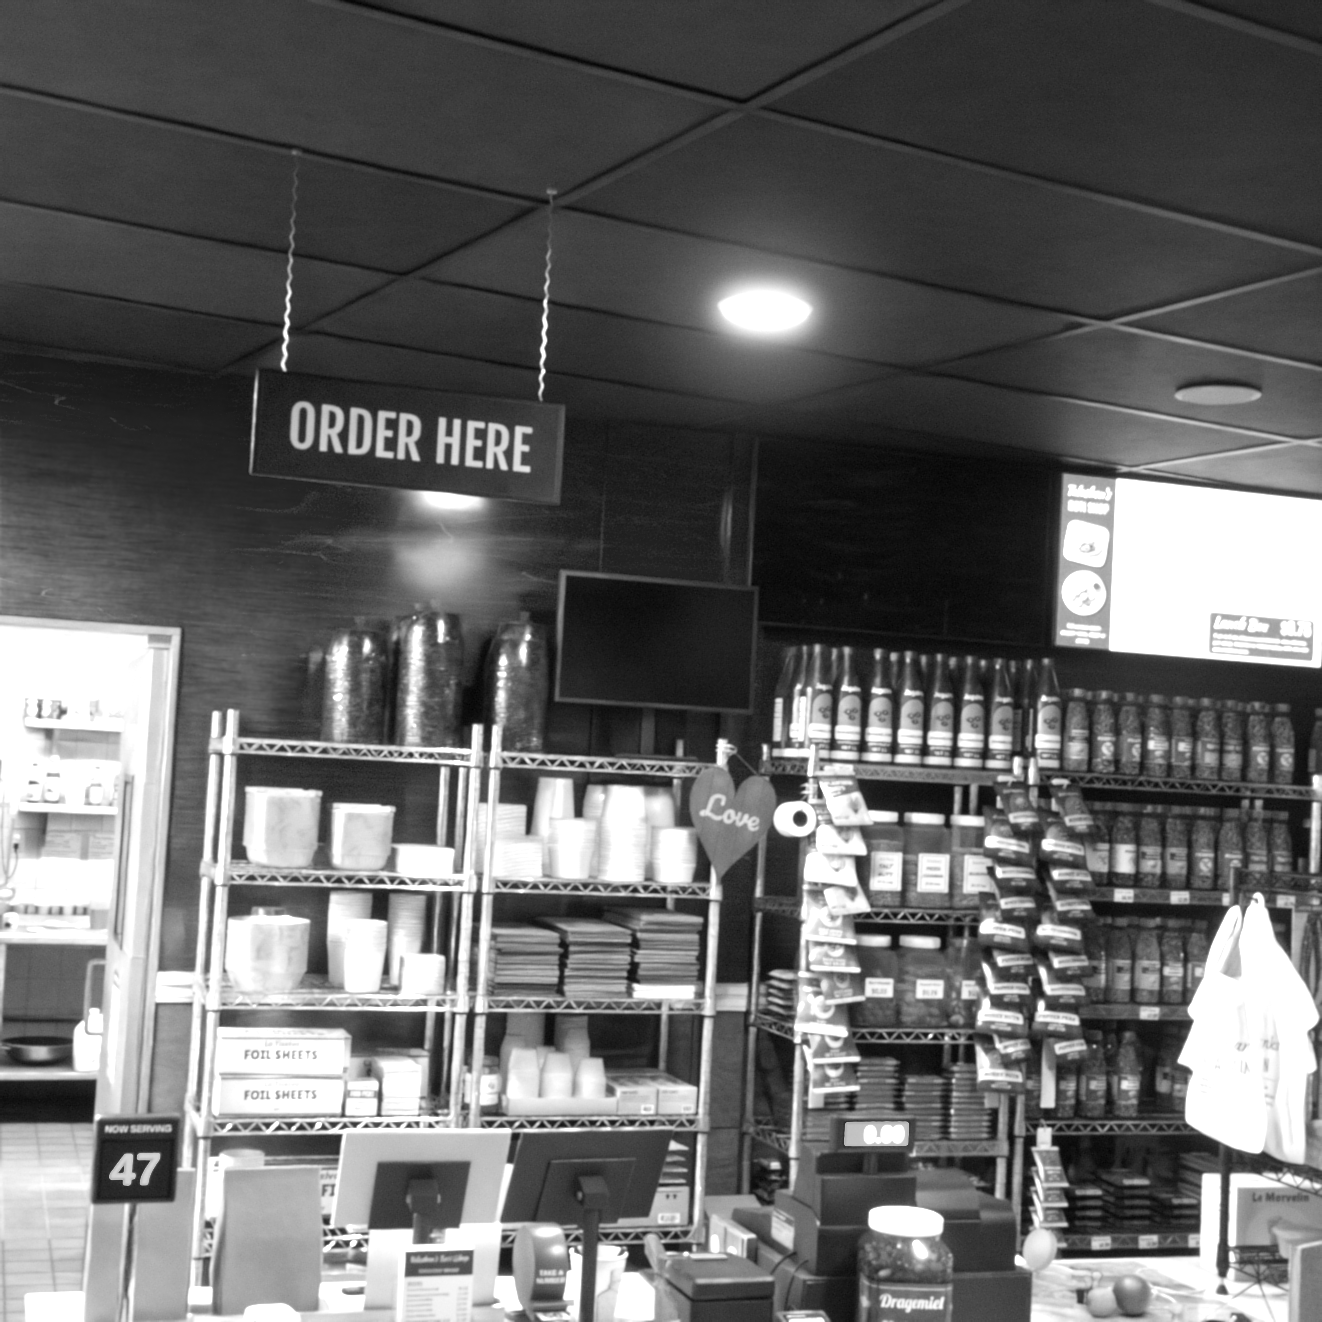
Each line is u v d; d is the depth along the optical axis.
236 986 4.514
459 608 4.993
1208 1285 3.643
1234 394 4.347
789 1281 3.138
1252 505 5.660
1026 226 3.192
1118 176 2.913
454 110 2.777
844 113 2.700
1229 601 5.625
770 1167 5.081
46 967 10.048
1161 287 3.530
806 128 2.770
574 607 4.829
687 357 4.315
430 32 2.486
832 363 4.297
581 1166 2.986
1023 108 2.647
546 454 3.075
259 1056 4.469
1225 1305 3.501
